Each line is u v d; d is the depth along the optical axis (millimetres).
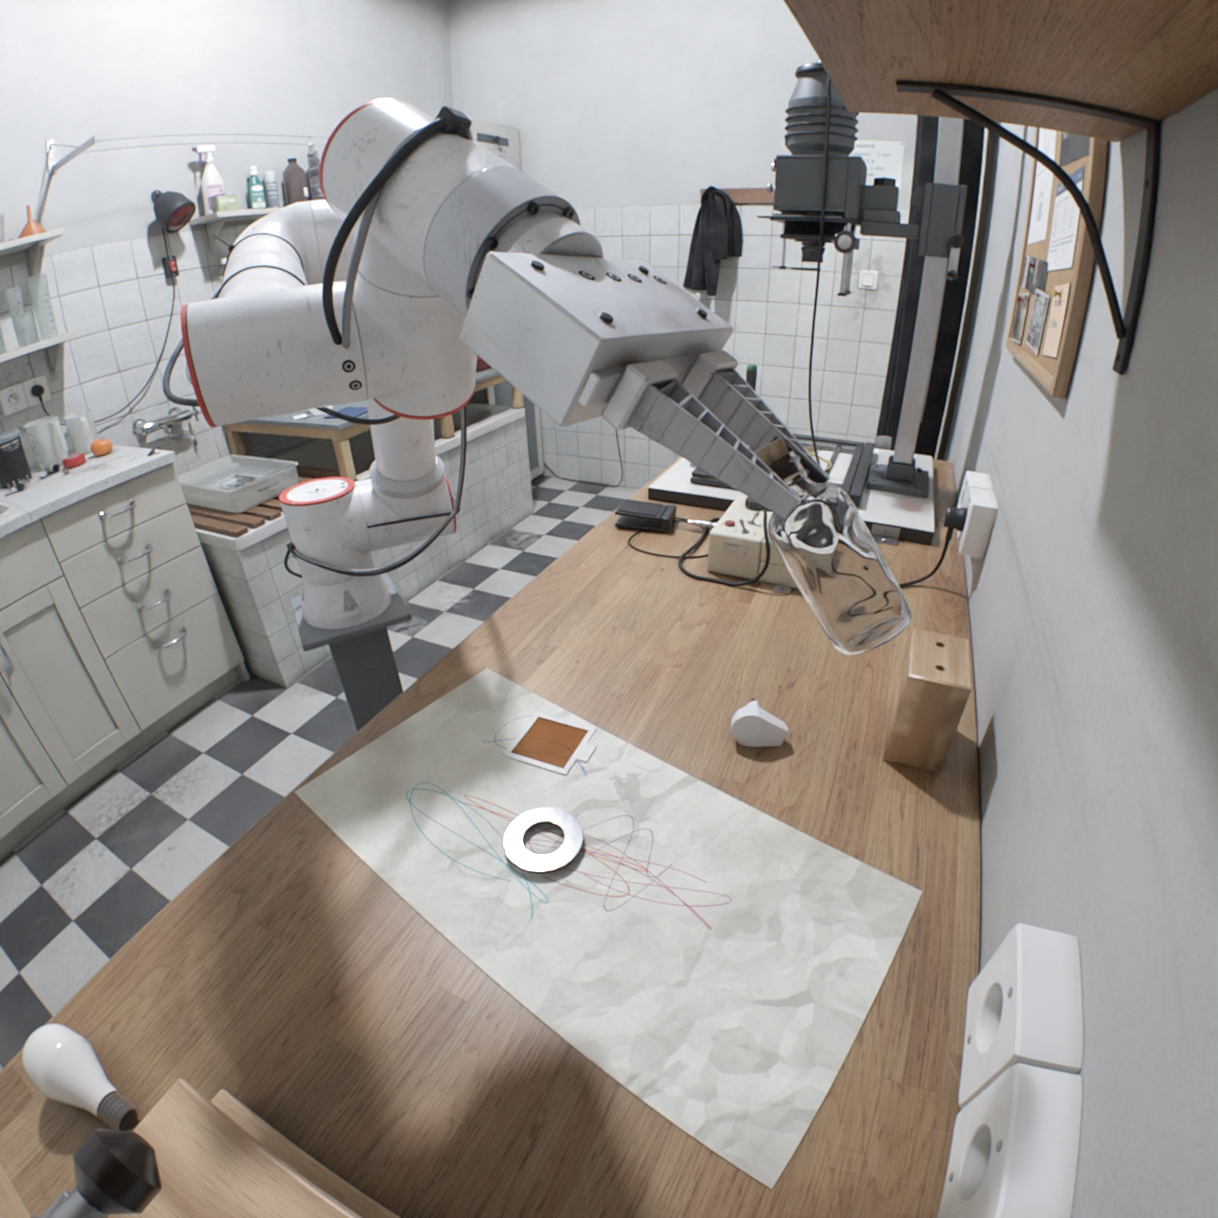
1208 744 221
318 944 468
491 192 267
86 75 1321
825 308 2751
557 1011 427
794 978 443
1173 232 299
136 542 1620
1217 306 247
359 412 2139
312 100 2182
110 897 1329
